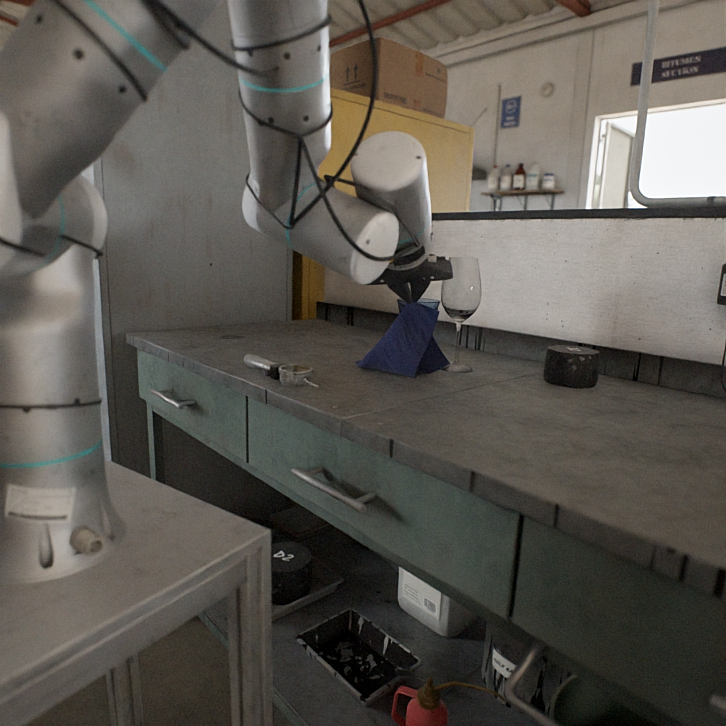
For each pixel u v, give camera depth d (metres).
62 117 0.422
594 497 0.545
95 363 0.585
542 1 4.284
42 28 0.398
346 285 1.755
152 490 0.758
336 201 0.692
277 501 1.932
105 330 1.437
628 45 3.967
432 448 0.668
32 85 0.406
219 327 1.576
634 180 1.088
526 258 1.260
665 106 3.834
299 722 1.041
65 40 0.399
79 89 0.416
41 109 0.413
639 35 3.900
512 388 0.980
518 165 4.778
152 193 1.454
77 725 1.219
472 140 2.278
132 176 1.412
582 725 0.857
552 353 1.016
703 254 0.984
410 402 0.870
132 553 0.601
